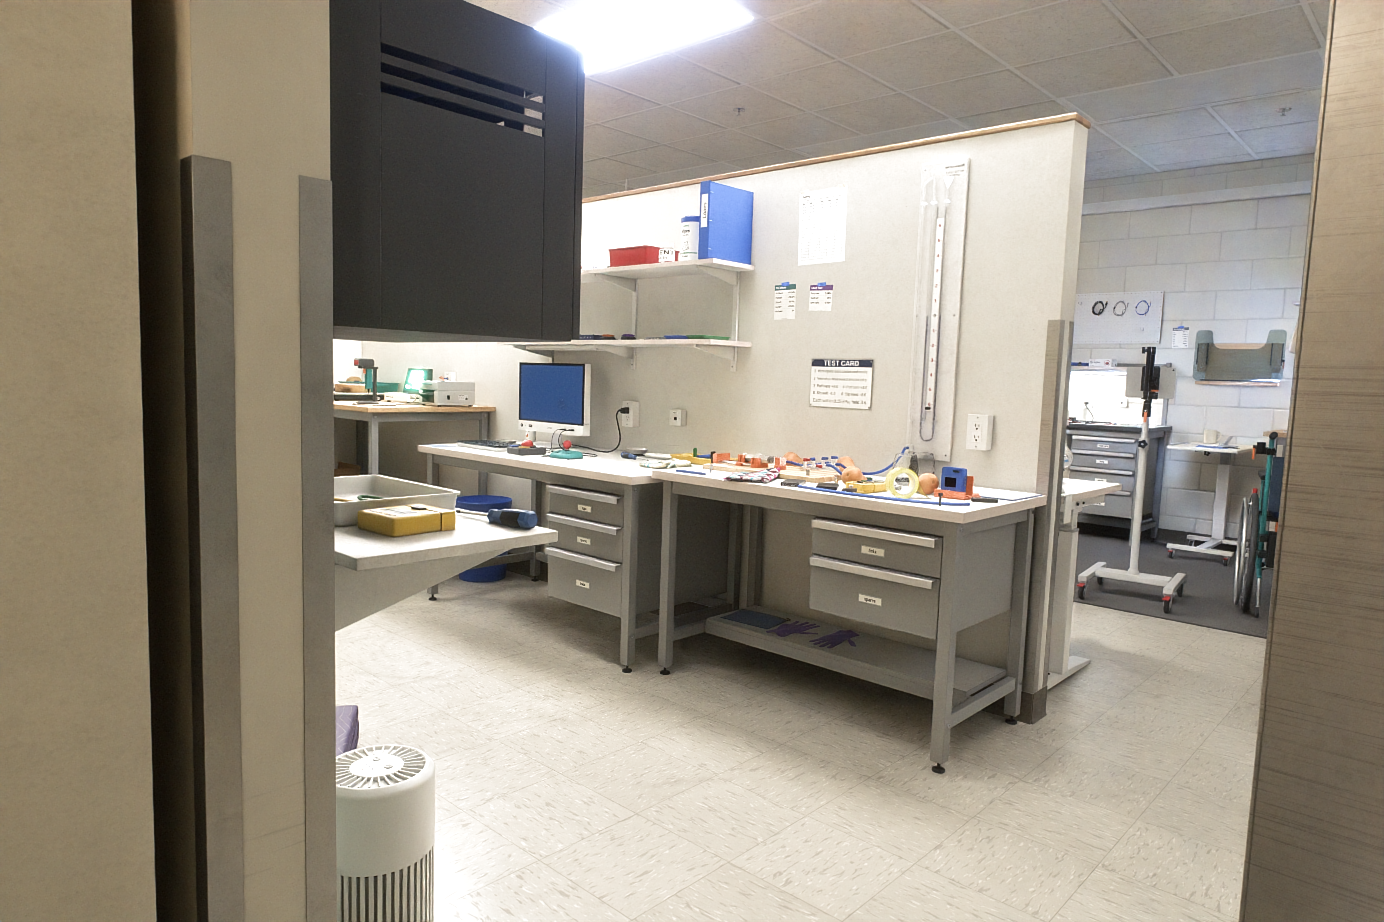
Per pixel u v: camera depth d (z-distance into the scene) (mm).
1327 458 271
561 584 3451
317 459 1056
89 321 881
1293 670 280
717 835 2099
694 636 3703
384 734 2612
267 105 980
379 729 2647
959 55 4205
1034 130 2760
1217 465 6157
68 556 886
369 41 1089
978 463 2940
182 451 997
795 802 2276
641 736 2659
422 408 4491
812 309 3365
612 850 2017
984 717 2904
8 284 831
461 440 5073
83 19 855
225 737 1006
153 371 1054
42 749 884
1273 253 5872
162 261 1012
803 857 2014
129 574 928
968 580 2576
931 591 2459
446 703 2870
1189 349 6243
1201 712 3016
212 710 993
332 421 1066
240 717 1017
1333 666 273
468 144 1204
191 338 955
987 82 4565
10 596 854
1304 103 4729
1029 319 2800
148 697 952
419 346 5339
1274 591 283
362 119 1091
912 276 3072
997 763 2552
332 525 1077
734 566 3626
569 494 3349
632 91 4903
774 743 2641
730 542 3635
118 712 932
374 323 1127
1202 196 6096
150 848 967
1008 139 2818
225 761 1009
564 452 3661
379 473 5757
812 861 1999
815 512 2722
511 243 1270
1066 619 3220
